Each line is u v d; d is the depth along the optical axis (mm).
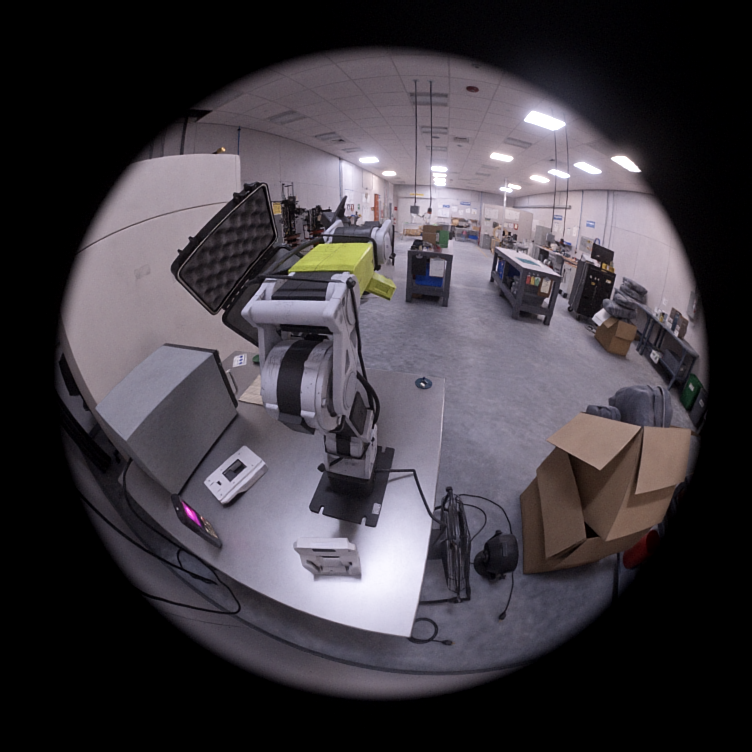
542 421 1921
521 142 3142
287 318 172
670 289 2239
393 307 3901
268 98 1660
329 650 657
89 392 378
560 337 3280
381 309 3829
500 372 2515
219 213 283
